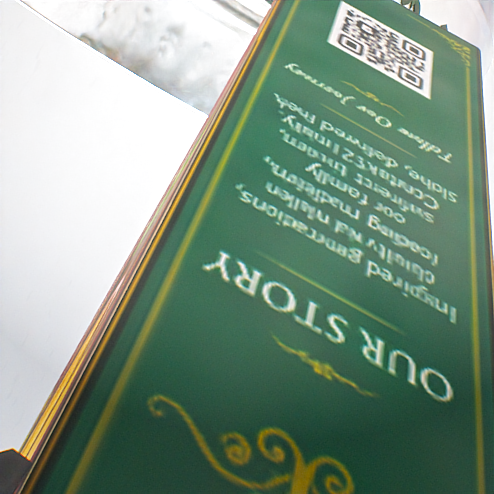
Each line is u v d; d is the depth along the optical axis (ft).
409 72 0.458
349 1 0.499
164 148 2.148
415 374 0.275
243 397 0.236
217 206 0.295
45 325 2.035
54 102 2.298
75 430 0.206
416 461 0.247
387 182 0.359
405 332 0.289
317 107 0.382
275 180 0.323
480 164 0.411
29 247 2.127
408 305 0.301
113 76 2.273
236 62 1.364
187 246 0.273
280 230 0.301
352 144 0.370
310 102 0.383
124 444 0.209
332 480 0.228
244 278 0.273
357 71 0.430
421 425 0.259
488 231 0.365
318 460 0.231
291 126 0.359
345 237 0.315
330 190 0.335
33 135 2.272
